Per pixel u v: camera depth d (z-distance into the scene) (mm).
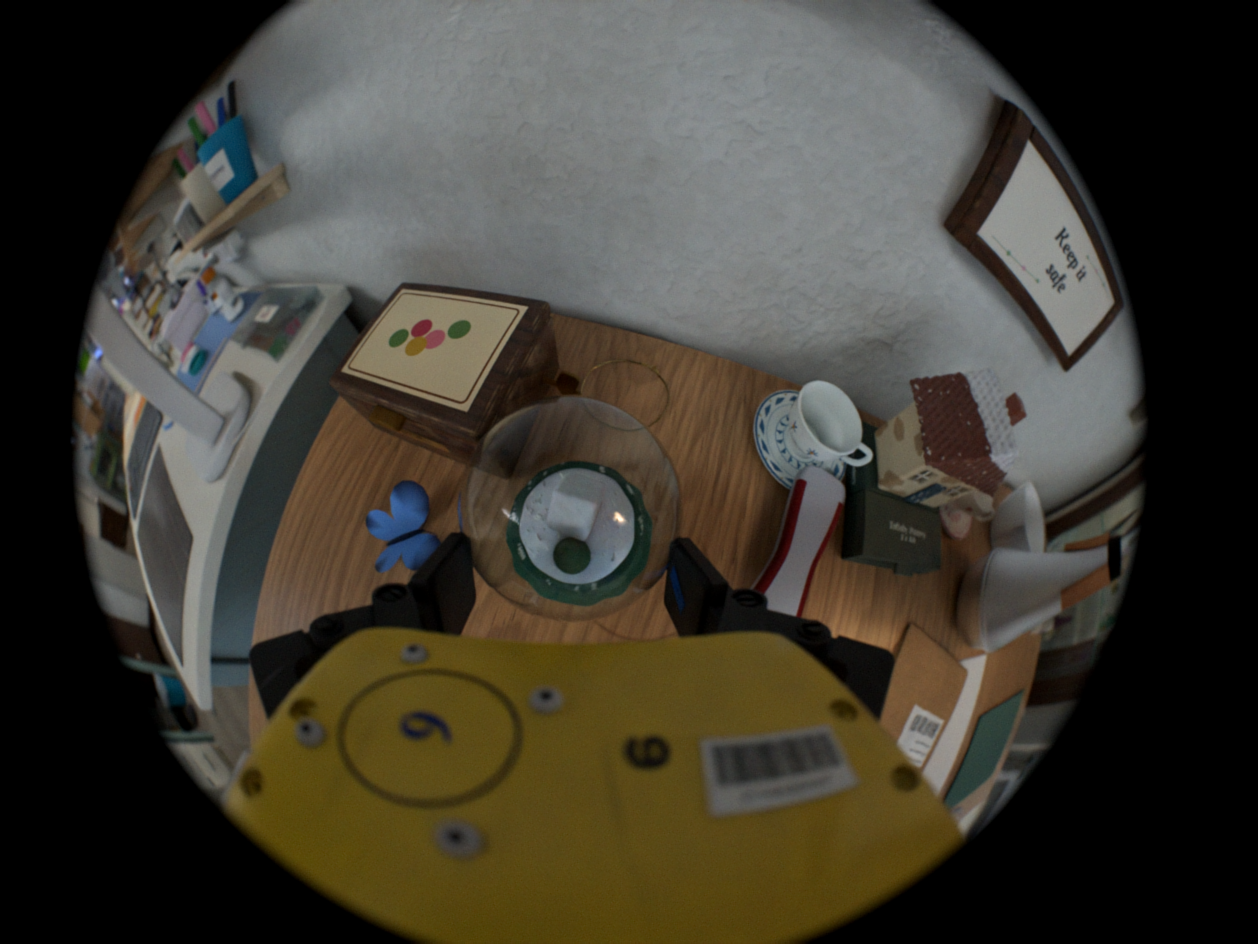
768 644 52
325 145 129
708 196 152
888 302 158
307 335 253
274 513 272
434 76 96
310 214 201
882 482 174
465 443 153
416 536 176
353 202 192
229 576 185
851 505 190
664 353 247
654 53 82
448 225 213
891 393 222
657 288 228
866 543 164
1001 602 99
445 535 183
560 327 254
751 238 167
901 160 79
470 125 133
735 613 75
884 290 152
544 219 196
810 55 56
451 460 204
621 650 53
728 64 78
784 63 67
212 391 198
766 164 122
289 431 287
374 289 308
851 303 174
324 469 194
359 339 162
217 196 106
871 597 170
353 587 161
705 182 145
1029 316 76
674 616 111
